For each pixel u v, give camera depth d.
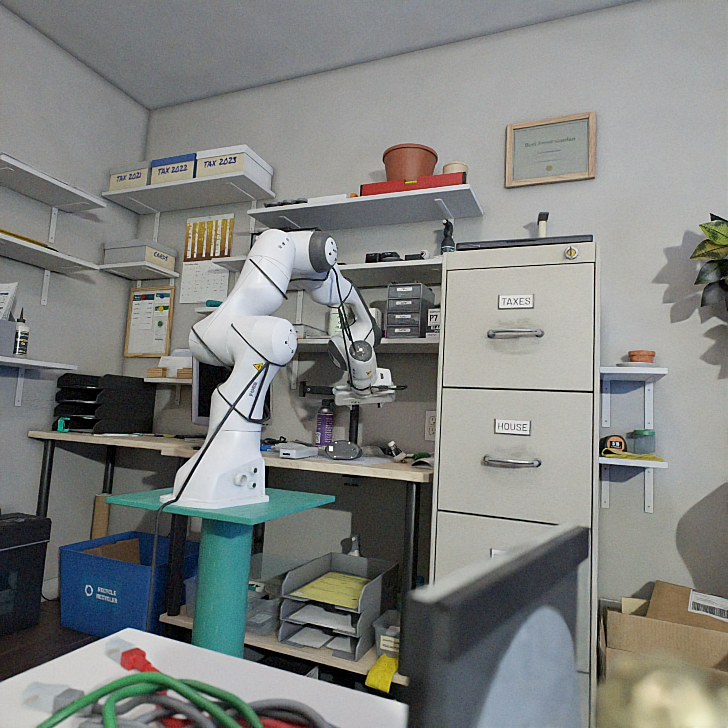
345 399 1.754
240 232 2.545
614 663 0.064
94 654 0.384
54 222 2.377
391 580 1.750
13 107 2.208
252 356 1.103
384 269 1.980
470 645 0.117
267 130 2.554
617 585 1.767
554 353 1.273
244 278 1.197
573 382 1.249
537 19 2.076
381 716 0.325
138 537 2.443
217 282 2.557
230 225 2.568
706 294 1.607
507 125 2.074
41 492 2.256
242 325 1.123
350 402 1.770
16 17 2.215
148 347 2.675
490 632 0.126
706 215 1.792
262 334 1.098
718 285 1.601
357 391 1.681
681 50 1.883
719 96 1.819
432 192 1.907
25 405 2.269
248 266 1.213
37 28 2.287
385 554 2.085
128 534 2.438
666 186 1.850
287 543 2.255
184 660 0.383
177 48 2.364
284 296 1.224
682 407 1.754
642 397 1.803
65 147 2.427
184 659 0.384
